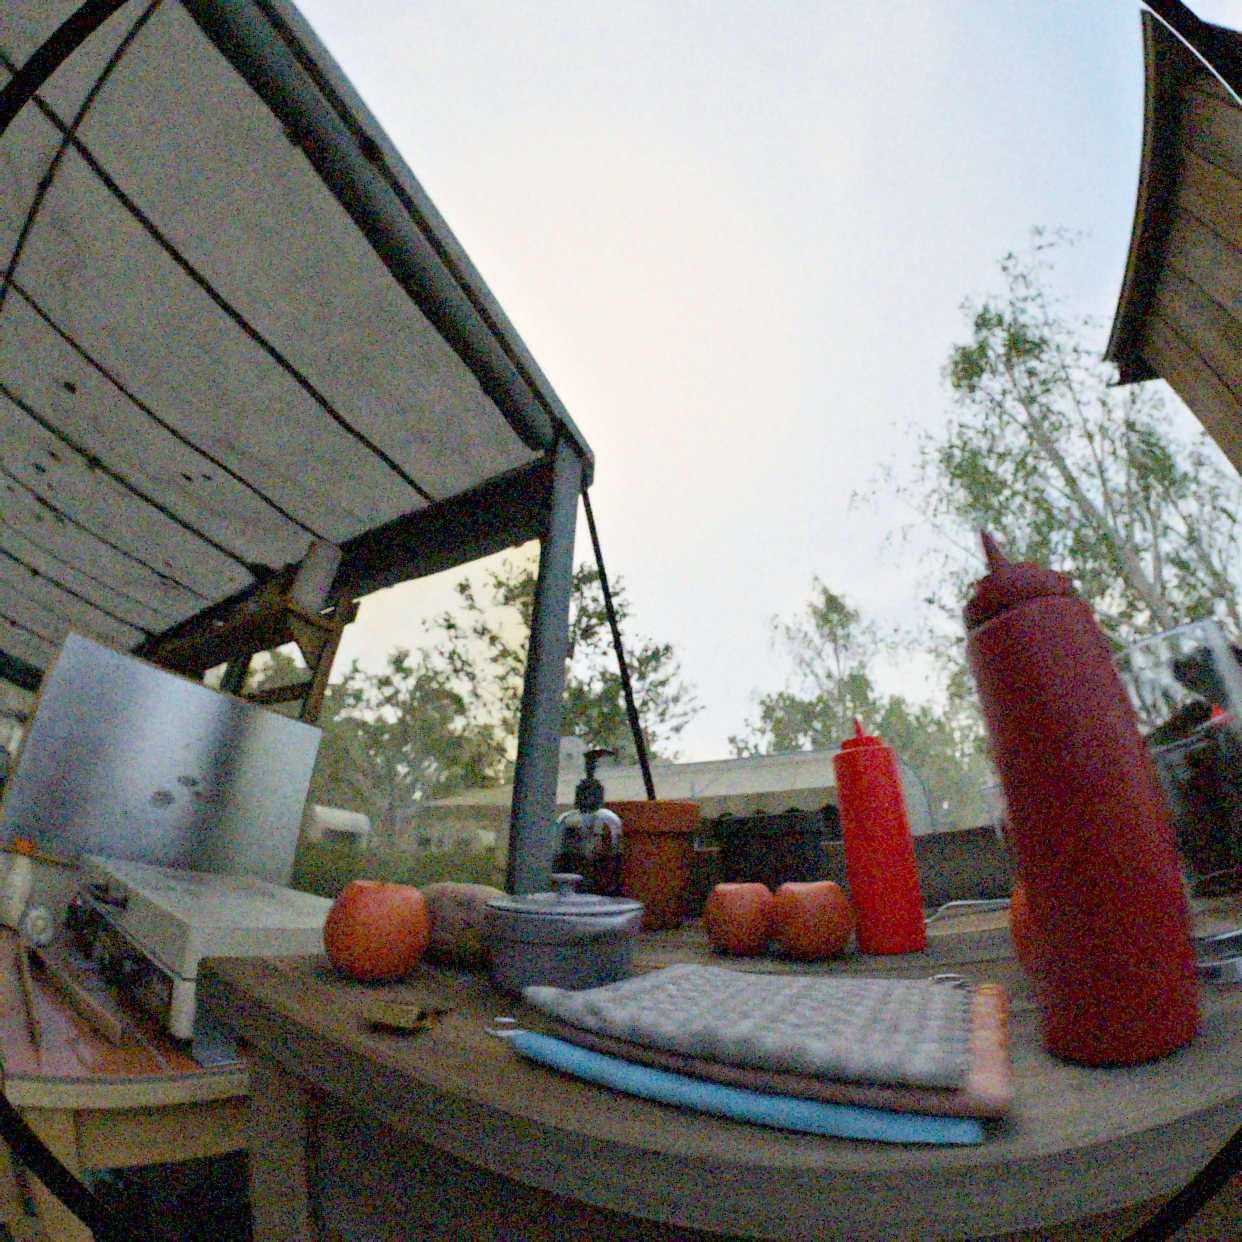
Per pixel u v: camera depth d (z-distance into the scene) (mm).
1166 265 501
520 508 1207
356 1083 129
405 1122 117
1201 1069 56
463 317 805
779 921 313
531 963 218
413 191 647
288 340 881
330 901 635
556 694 850
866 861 323
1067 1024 96
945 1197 63
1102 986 91
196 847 703
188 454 1125
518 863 655
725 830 479
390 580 1379
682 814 519
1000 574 167
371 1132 142
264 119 518
